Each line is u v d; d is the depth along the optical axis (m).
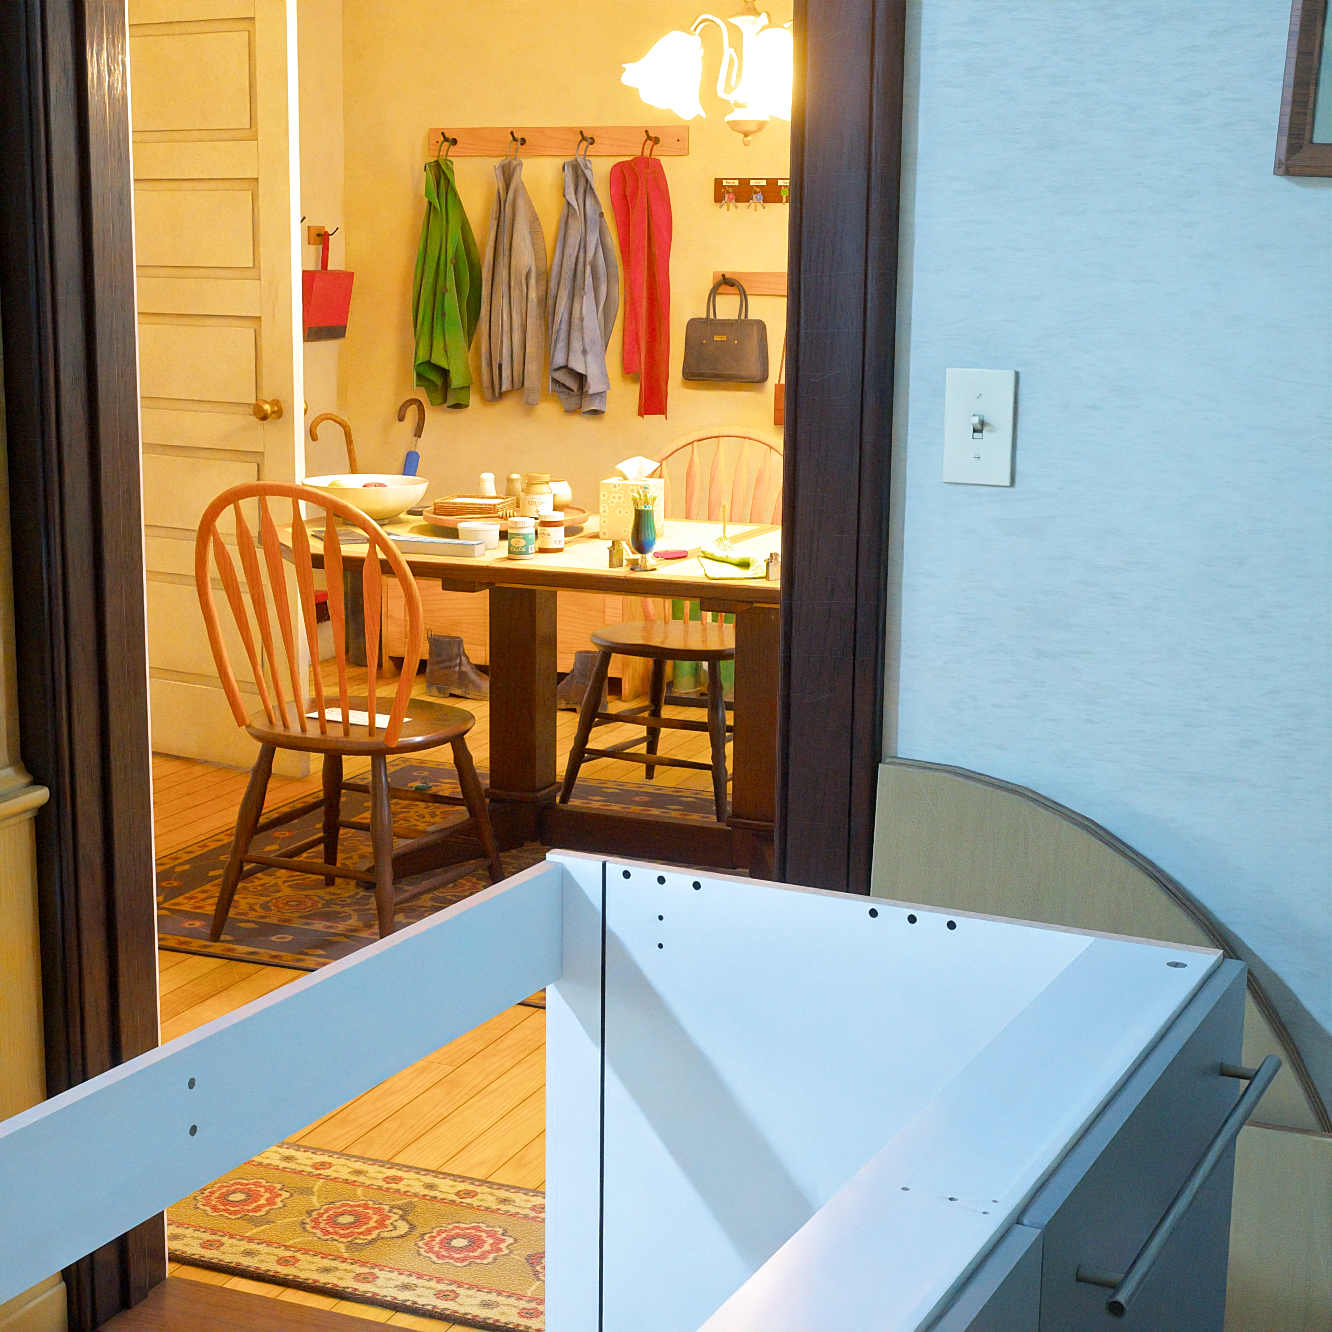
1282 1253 2.043
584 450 7.036
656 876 1.778
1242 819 2.115
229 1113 1.435
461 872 4.384
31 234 2.521
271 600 5.599
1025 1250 1.116
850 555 2.202
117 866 2.724
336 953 4.266
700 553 4.553
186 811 5.339
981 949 1.659
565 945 1.829
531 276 6.847
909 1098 1.707
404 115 7.080
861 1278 1.074
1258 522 2.062
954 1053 1.683
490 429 7.153
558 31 6.827
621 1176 1.841
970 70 2.094
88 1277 2.768
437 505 4.828
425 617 6.924
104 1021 2.745
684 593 4.186
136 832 2.774
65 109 2.527
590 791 5.567
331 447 7.272
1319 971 2.112
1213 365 2.053
